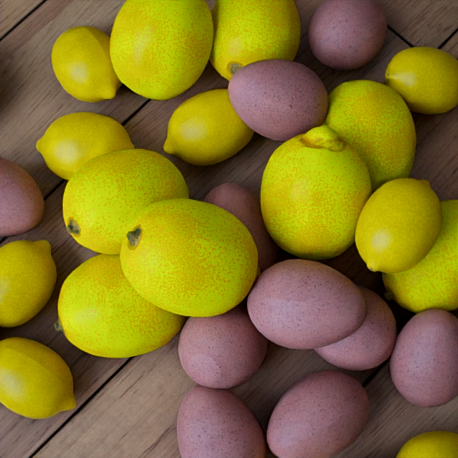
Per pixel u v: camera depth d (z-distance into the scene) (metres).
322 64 0.667
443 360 0.542
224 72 0.615
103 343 0.552
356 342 0.555
